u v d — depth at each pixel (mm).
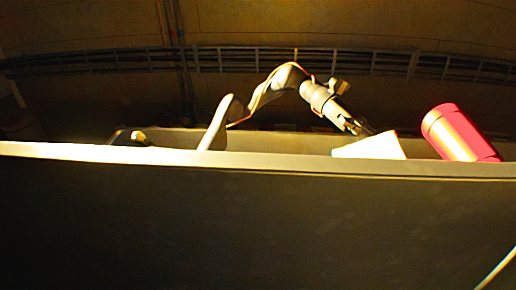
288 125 1430
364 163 298
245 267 426
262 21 1832
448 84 1962
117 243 423
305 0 1722
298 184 299
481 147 354
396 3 1666
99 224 393
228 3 1777
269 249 386
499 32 1660
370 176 283
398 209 310
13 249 519
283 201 319
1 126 2186
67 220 399
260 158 309
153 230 385
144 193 334
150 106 2346
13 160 325
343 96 2123
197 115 2305
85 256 472
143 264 459
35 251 499
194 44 1833
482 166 287
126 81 2212
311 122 2298
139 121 2459
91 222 393
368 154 374
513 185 272
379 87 2045
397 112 2160
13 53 2108
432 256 368
